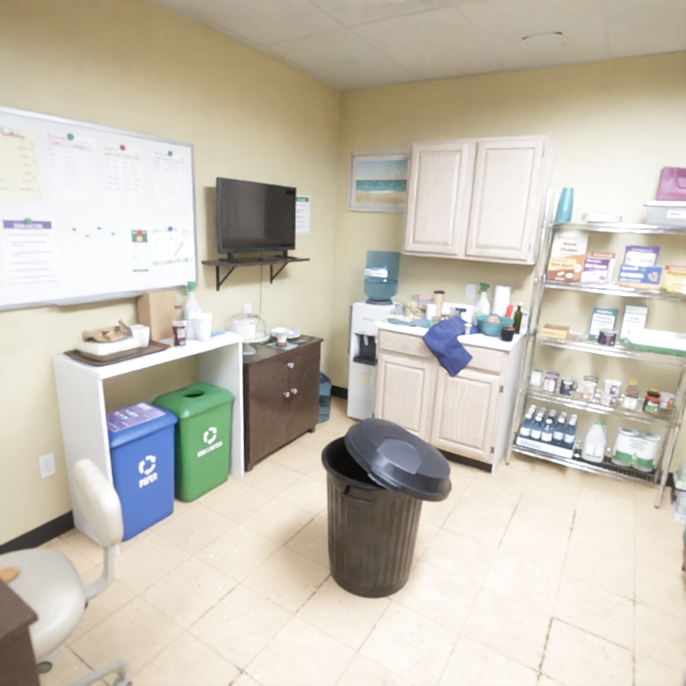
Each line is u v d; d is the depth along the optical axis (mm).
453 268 3462
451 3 2119
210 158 2682
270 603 1943
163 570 2096
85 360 2050
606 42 2456
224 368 2743
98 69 2058
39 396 2096
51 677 1579
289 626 1835
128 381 2481
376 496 1814
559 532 2483
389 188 3598
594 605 1998
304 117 3329
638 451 2835
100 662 1644
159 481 2362
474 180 2944
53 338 2105
